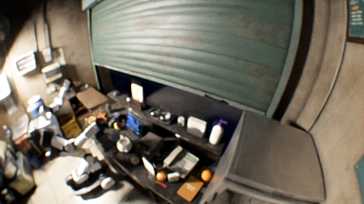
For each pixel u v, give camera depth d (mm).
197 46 830
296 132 448
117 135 1090
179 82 1049
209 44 782
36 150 1221
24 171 696
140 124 1024
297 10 345
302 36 442
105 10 1193
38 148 1267
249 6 530
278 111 744
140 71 1254
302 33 433
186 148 1026
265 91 694
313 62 458
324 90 376
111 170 1568
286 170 288
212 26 713
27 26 655
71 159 1538
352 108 144
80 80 1925
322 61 402
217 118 2847
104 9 1190
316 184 192
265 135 450
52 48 1226
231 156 386
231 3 578
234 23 630
